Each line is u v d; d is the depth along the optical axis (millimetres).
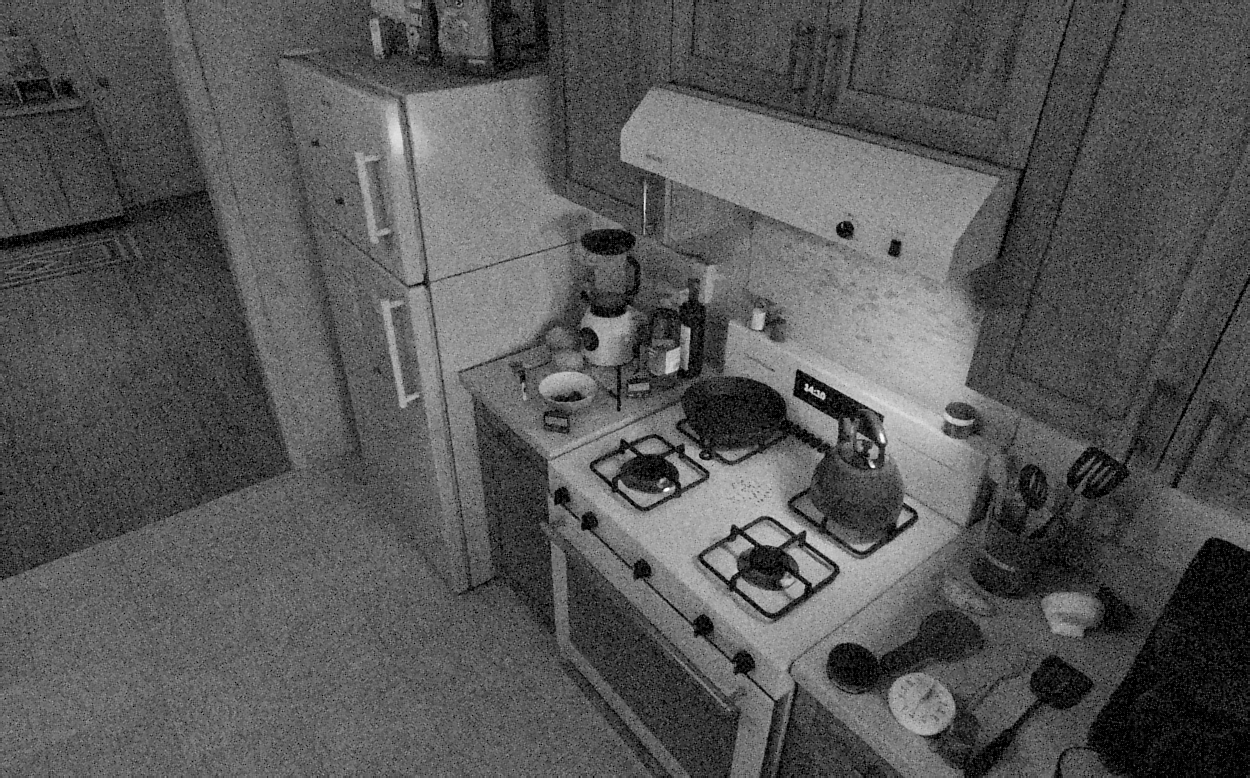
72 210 5354
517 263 2166
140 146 5880
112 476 3197
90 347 4116
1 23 5084
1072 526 1521
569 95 1911
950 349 1628
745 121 1384
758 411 1966
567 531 1896
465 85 1854
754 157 1339
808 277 1878
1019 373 1206
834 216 1217
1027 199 1099
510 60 1996
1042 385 1181
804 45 1312
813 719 1429
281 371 2999
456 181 1939
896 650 1363
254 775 2108
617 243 2039
